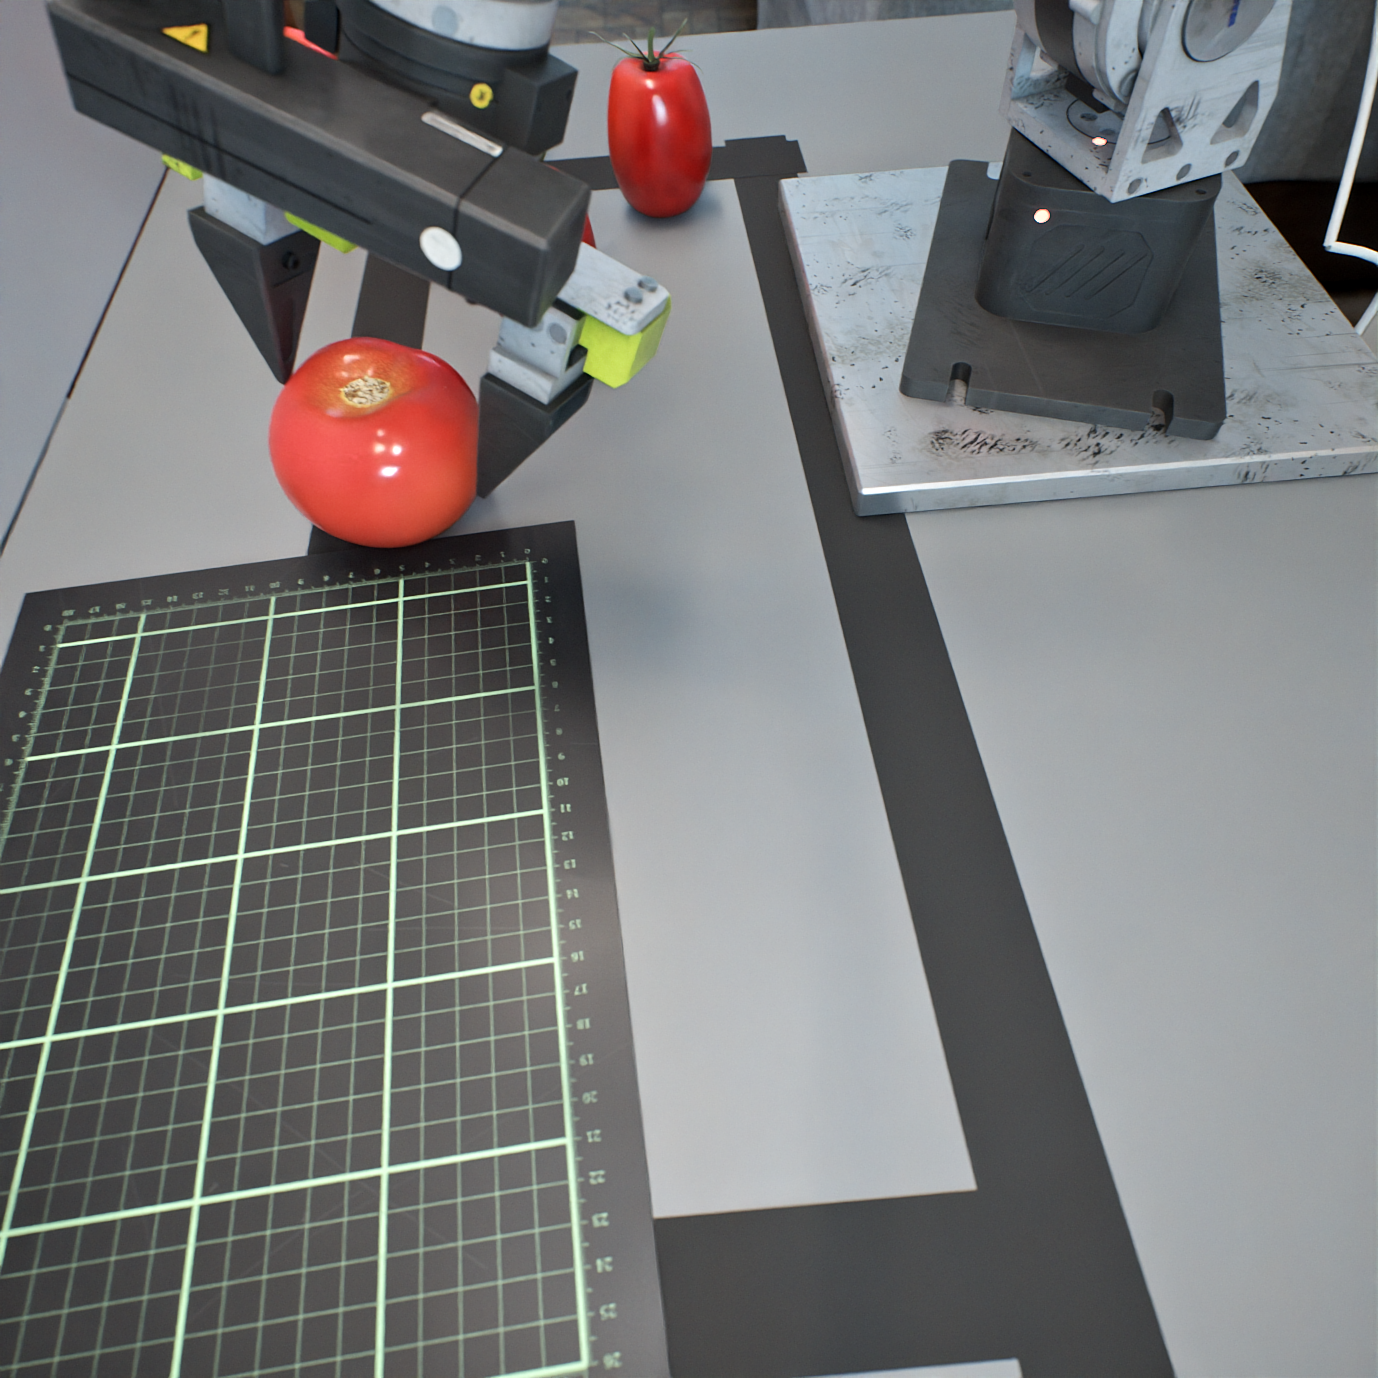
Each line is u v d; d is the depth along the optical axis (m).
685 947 0.280
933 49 0.596
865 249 0.449
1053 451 0.368
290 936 0.283
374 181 0.215
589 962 0.276
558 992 0.271
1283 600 0.343
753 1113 0.254
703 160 0.470
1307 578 0.348
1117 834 0.295
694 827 0.301
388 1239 0.238
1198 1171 0.242
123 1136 0.254
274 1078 0.261
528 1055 0.262
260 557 0.374
